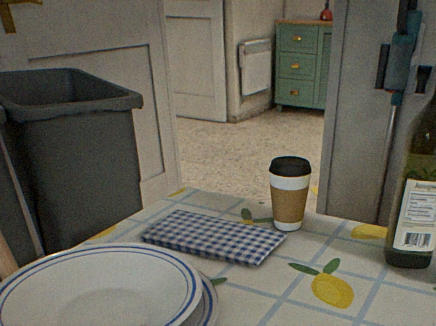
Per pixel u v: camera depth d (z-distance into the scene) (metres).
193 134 3.989
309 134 4.082
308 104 4.603
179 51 4.145
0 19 1.436
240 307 0.533
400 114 1.872
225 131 4.100
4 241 0.786
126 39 1.938
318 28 4.177
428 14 1.644
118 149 0.987
